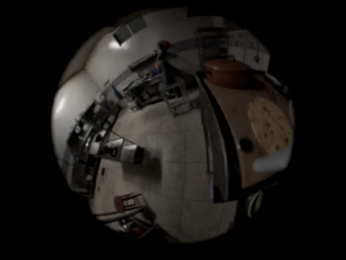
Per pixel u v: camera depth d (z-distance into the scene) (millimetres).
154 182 964
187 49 1273
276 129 115
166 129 1531
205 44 1061
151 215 588
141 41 1047
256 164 112
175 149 1206
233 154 176
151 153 1313
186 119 1501
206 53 1275
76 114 1250
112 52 1105
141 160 1288
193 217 471
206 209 504
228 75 276
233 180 132
